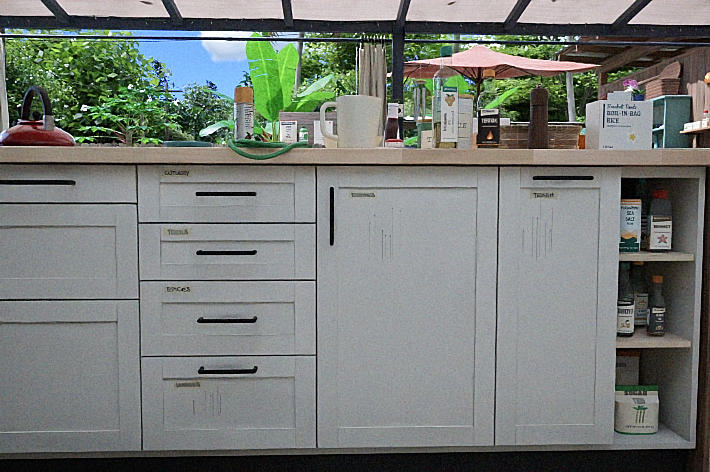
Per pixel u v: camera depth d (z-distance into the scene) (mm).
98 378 1660
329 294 1666
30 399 1656
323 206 1651
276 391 1683
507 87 41943
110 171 1622
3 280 1627
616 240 1691
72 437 1661
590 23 4719
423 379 1698
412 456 1776
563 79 47521
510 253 1680
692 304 1741
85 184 1621
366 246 1669
